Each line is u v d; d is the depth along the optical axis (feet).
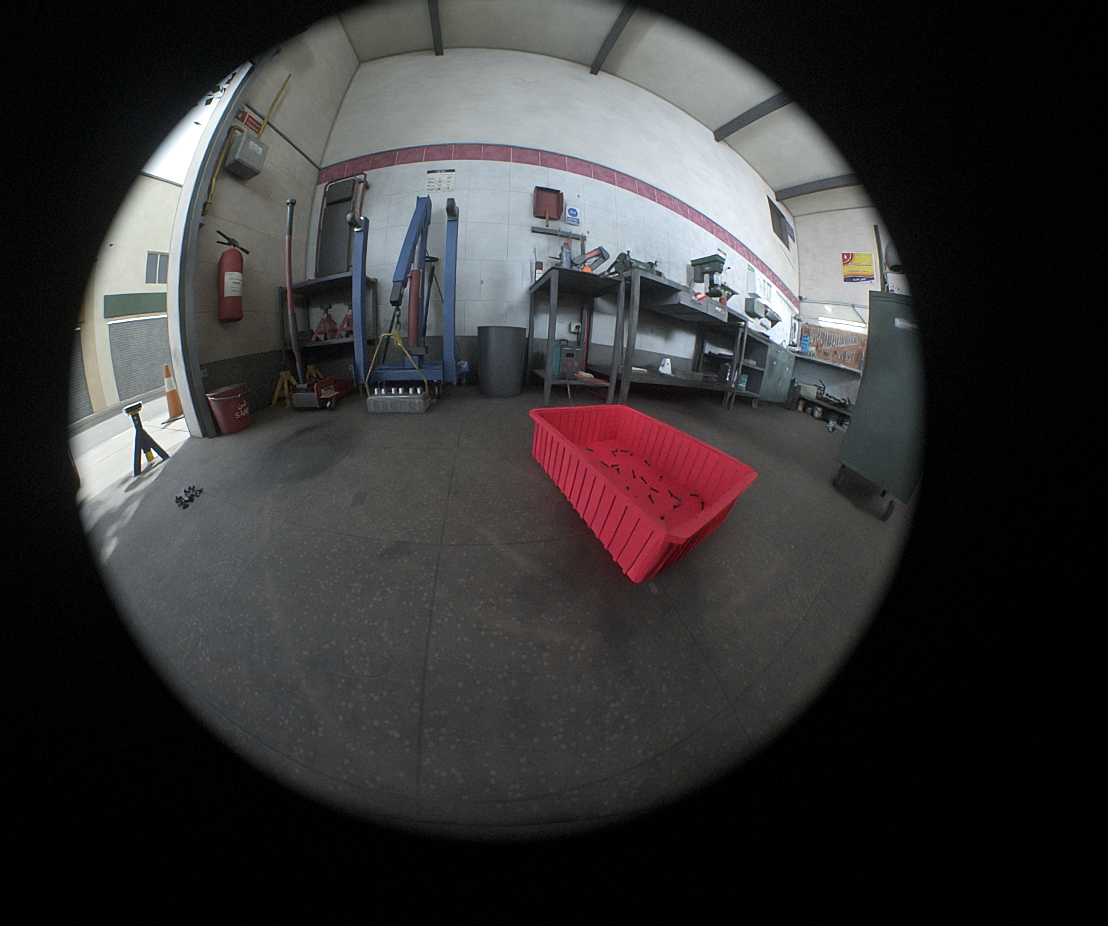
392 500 1.580
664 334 5.750
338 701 0.291
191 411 1.687
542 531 1.373
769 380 5.112
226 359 2.351
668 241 4.664
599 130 3.216
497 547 1.244
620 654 0.561
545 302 5.266
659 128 2.847
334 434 2.610
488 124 3.176
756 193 3.260
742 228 4.199
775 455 2.009
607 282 3.647
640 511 0.893
